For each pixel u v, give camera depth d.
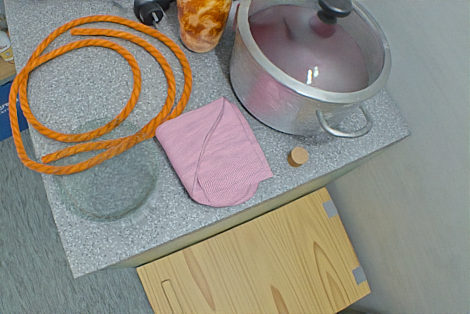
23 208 1.297
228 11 0.374
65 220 0.400
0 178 1.327
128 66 0.451
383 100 0.442
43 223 1.282
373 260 0.667
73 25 0.463
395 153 0.489
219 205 0.386
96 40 0.449
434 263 0.467
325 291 0.668
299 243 0.693
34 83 0.447
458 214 0.386
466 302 0.401
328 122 0.373
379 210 0.590
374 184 0.579
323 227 0.701
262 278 0.677
